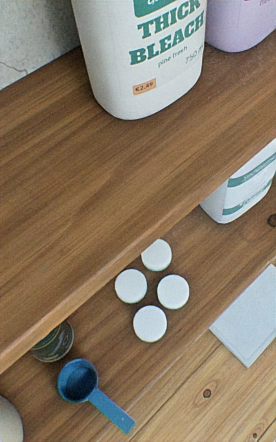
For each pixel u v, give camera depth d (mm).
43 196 296
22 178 304
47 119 334
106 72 291
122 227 283
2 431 454
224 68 367
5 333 246
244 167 551
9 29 325
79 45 382
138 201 294
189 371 990
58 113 337
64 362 562
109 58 279
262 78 361
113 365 560
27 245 276
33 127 329
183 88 337
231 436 920
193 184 302
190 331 585
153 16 262
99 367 559
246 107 343
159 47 284
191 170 309
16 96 347
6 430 466
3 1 308
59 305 255
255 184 622
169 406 950
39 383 548
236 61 372
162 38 280
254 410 947
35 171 307
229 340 1013
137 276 608
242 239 661
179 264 638
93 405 535
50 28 351
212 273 631
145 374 555
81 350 570
